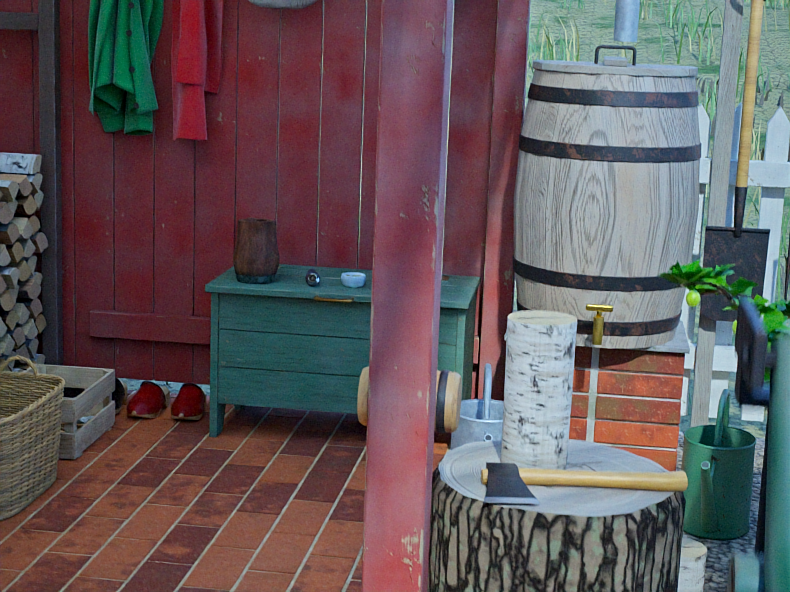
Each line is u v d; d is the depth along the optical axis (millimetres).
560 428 2426
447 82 1989
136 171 4390
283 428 4204
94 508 3492
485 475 2347
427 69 1940
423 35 1932
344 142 4279
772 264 4152
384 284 2007
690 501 3458
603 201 3688
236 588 3051
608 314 3765
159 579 3080
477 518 2280
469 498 2300
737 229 4026
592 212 3696
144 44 4175
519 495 2278
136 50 4151
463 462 2474
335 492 3669
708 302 4088
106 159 4396
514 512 2256
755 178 4071
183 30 4169
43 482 3576
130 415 4227
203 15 4185
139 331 4447
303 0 4110
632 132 3662
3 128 4424
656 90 3671
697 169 3815
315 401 4031
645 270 3739
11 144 4430
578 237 3726
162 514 3469
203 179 4364
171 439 4059
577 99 3686
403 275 2001
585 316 3777
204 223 4390
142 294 4465
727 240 4046
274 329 4007
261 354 4027
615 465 2489
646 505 2293
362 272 4250
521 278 3911
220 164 4347
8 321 4097
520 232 3884
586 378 3911
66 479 3696
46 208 4340
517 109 4114
